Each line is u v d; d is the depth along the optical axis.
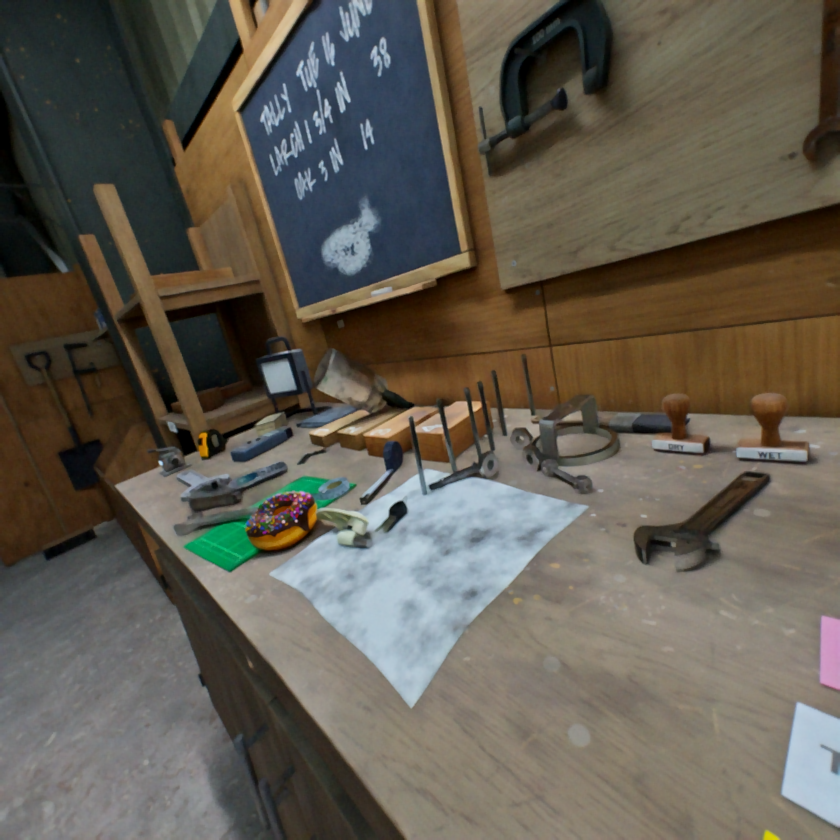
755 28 0.519
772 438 0.514
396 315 1.147
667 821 0.243
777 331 0.595
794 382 0.600
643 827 0.243
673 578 0.390
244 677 0.710
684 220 0.612
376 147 0.987
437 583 0.460
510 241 0.811
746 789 0.248
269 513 0.648
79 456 3.766
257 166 1.385
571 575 0.422
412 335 1.125
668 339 0.687
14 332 3.535
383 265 1.095
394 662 0.380
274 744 0.679
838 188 0.509
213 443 1.261
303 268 1.383
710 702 0.291
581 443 0.690
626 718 0.293
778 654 0.311
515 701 0.321
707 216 0.594
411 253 1.009
